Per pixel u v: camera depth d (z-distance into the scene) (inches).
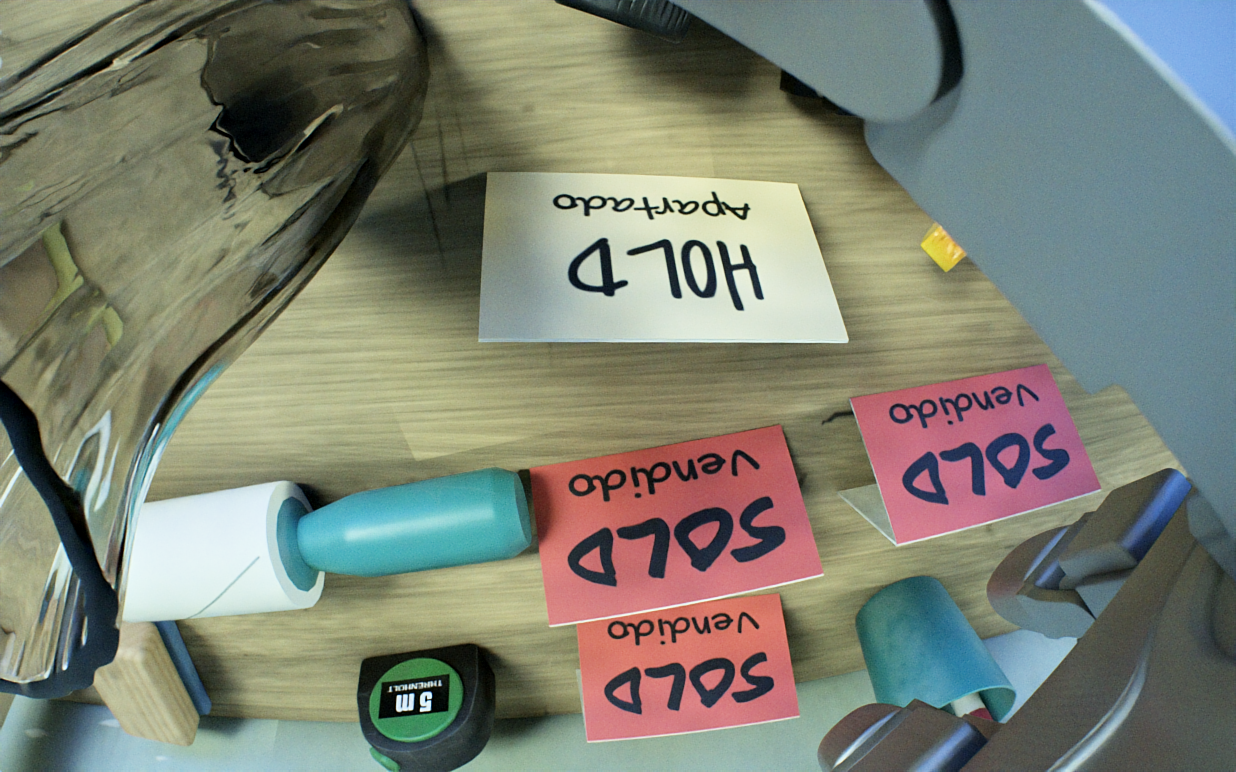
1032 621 5.38
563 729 16.33
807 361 11.80
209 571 10.09
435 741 12.53
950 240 9.64
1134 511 3.92
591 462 12.21
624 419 11.94
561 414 11.73
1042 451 11.55
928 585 15.11
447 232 9.87
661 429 12.15
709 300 8.64
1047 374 12.45
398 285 10.19
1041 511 15.04
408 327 10.56
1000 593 5.83
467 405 11.41
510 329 8.05
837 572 14.88
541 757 15.63
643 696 13.45
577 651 15.17
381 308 10.34
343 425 11.32
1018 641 17.68
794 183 10.12
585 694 13.38
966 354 12.20
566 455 12.19
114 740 14.50
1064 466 11.36
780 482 11.81
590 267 8.71
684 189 9.72
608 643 14.03
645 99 9.24
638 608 10.78
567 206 9.26
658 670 13.79
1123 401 13.58
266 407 10.95
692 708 13.37
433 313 10.50
